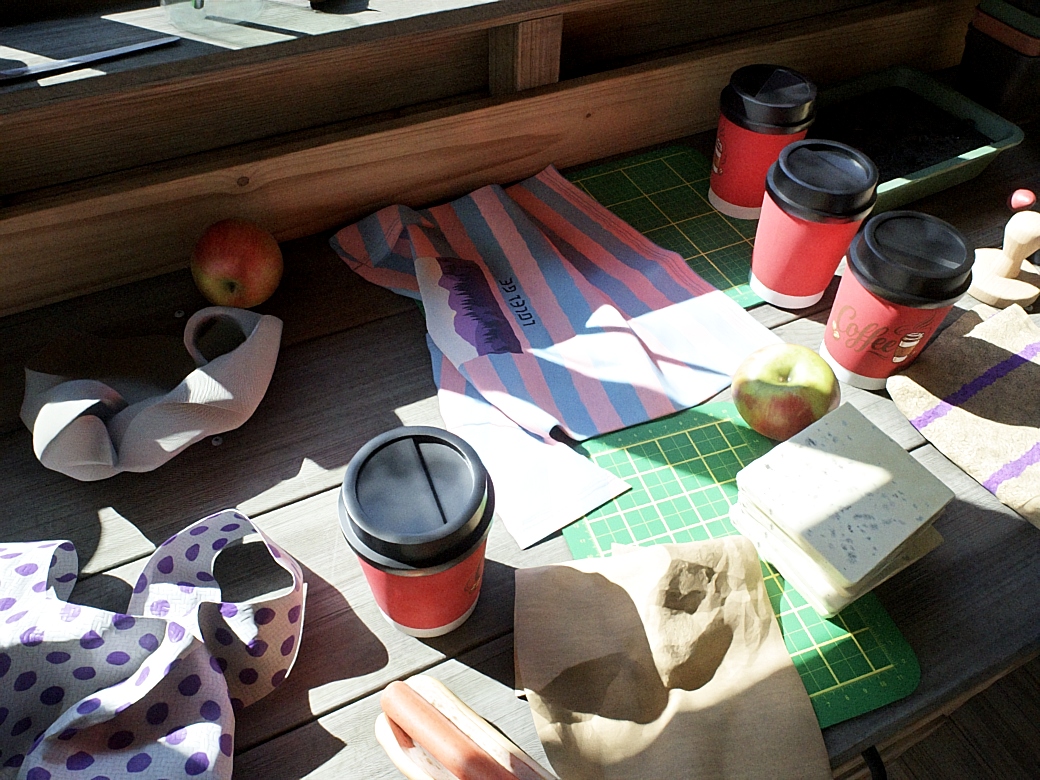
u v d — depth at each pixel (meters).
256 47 0.560
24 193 0.703
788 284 0.678
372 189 0.753
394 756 0.424
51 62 0.535
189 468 0.580
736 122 0.710
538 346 0.659
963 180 0.826
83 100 0.605
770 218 0.652
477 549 0.440
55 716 0.435
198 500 0.562
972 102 0.839
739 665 0.486
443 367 0.644
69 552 0.516
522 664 0.469
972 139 0.824
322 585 0.521
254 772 0.446
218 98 0.720
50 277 0.672
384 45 0.680
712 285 0.718
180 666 0.444
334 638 0.498
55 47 0.552
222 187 0.684
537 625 0.485
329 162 0.713
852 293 0.595
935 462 0.597
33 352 0.652
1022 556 0.546
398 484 0.430
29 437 0.595
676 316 0.687
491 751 0.434
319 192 0.730
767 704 0.469
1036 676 1.404
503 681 0.482
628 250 0.744
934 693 0.482
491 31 0.783
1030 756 1.315
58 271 0.671
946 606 0.520
